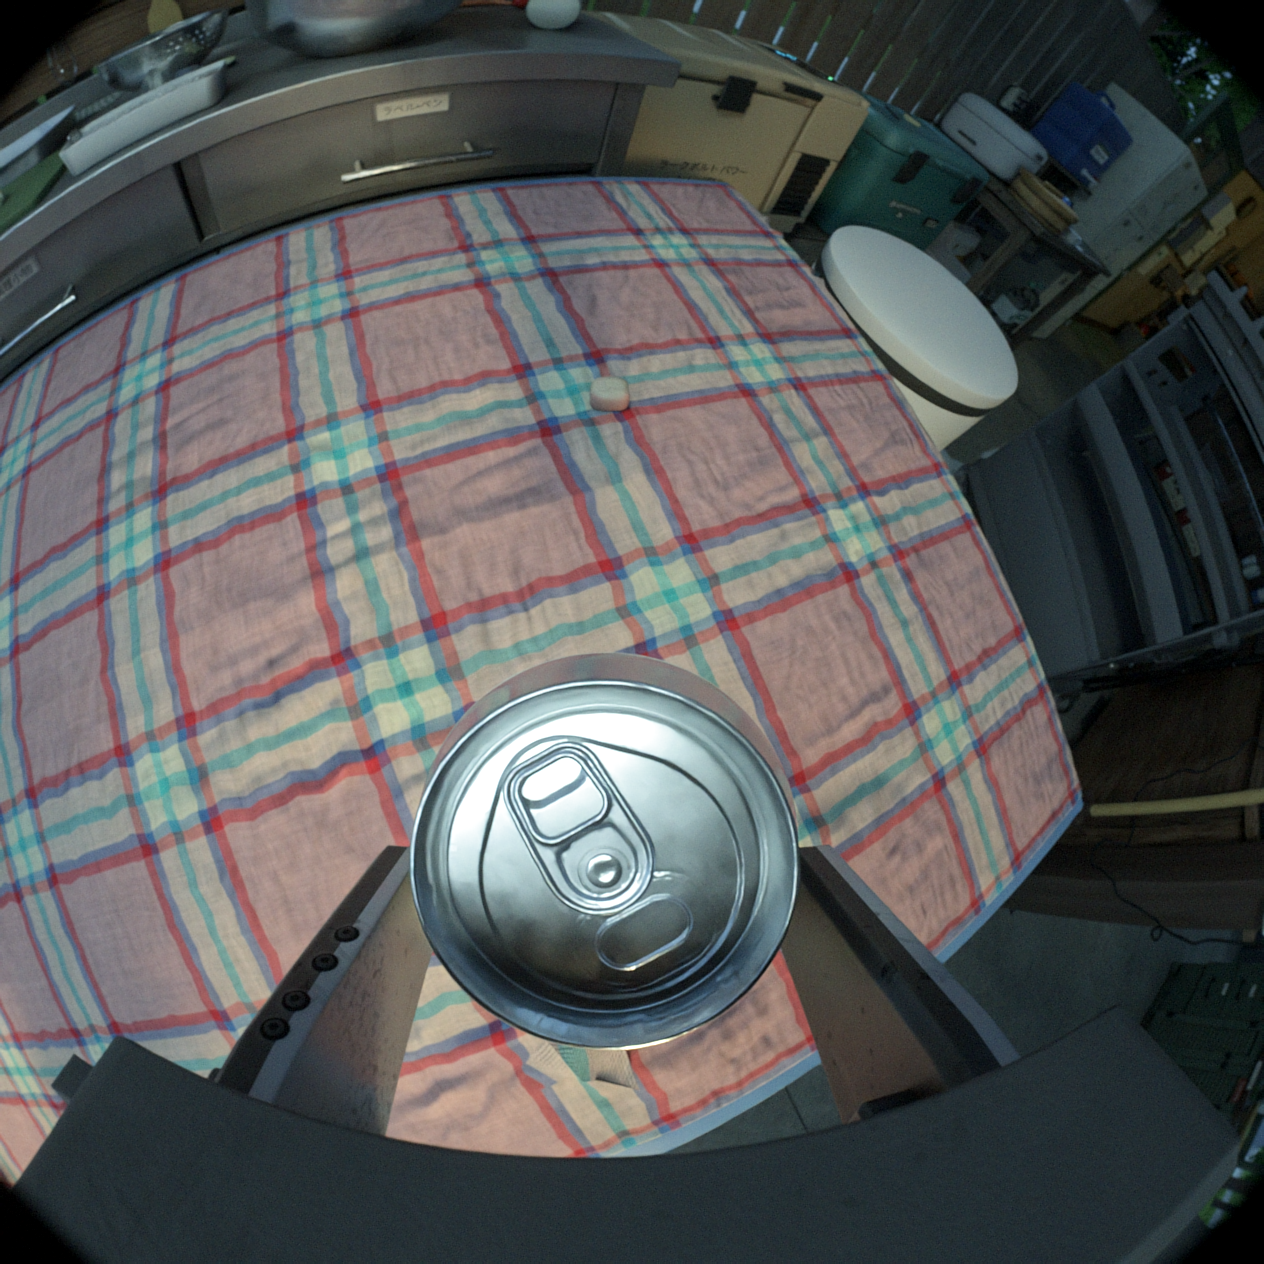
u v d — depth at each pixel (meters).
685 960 0.065
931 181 0.833
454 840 0.067
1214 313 0.440
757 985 0.268
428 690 0.270
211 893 0.207
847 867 0.079
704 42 0.491
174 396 0.268
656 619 0.312
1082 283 1.204
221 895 0.209
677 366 0.370
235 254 0.309
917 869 0.311
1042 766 0.365
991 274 1.092
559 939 0.065
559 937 0.065
